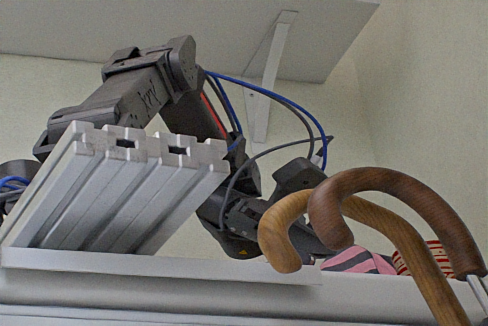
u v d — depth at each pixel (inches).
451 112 73.84
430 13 78.02
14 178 43.23
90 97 51.96
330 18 79.82
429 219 41.44
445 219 41.14
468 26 73.19
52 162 41.76
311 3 78.38
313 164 62.25
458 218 41.25
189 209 43.18
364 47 86.90
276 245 41.15
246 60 83.30
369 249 78.13
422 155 76.66
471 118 71.51
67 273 44.71
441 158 74.31
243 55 82.80
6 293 43.80
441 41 76.16
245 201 58.91
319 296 46.59
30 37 79.92
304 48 82.47
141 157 40.42
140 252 45.80
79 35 80.01
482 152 69.86
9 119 78.06
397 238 42.71
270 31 80.50
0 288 43.77
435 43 76.87
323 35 81.34
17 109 78.71
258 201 62.24
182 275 44.19
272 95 61.24
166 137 41.30
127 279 45.13
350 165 82.17
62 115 48.51
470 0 73.35
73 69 81.89
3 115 78.15
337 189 40.68
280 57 80.63
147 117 52.07
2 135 77.15
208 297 45.49
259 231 41.76
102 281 44.83
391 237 42.89
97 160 40.55
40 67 81.34
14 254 43.14
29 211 43.14
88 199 42.22
